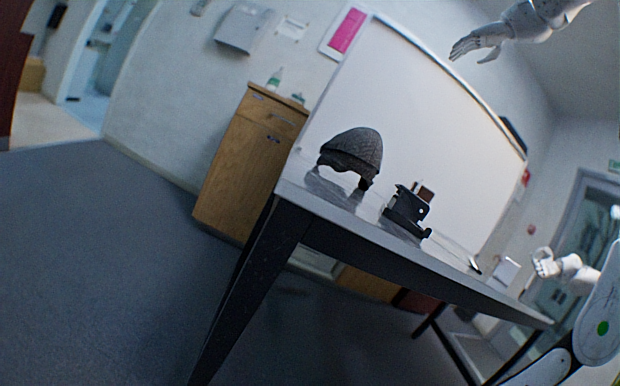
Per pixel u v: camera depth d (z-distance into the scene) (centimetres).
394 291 139.4
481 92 148.6
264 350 72.7
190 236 115.9
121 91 138.8
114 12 278.1
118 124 146.0
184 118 149.4
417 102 87.7
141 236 90.8
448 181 97.5
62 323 30.9
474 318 186.0
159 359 46.3
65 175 80.9
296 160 46.5
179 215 127.6
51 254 44.6
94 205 83.3
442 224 103.3
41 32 90.6
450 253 40.5
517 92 146.8
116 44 253.9
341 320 113.6
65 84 131.8
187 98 145.6
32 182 56.0
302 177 29.2
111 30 305.3
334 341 94.6
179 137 152.8
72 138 113.1
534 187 175.1
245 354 66.8
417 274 27.3
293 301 111.7
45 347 20.0
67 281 43.4
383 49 81.4
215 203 119.2
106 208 88.5
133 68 134.6
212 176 115.4
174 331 59.5
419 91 86.4
